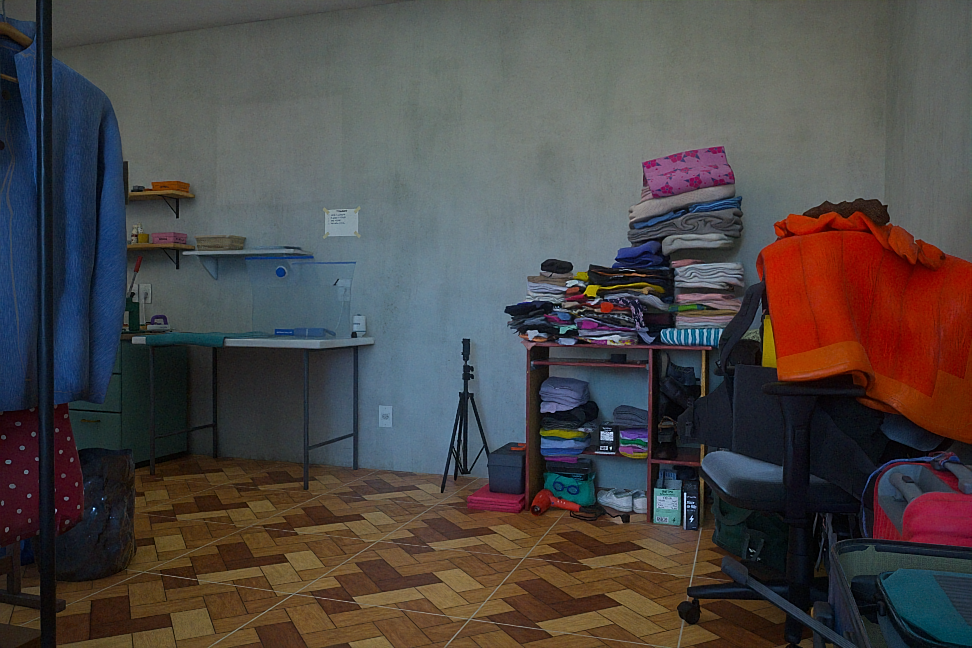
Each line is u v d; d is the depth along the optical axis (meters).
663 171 3.368
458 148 4.083
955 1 2.306
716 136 3.664
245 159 4.510
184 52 4.633
